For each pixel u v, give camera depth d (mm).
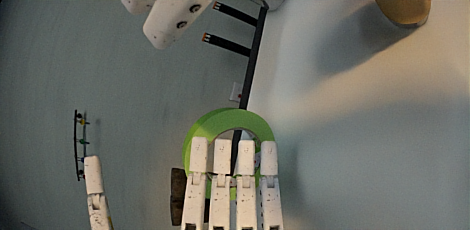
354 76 126
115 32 430
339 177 126
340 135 134
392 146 88
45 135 295
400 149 81
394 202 74
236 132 330
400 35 80
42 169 276
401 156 79
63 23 270
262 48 288
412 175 67
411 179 67
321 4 165
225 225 91
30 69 203
